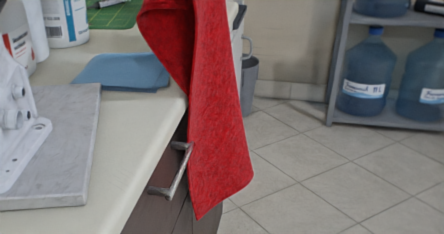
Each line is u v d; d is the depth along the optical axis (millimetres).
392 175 1875
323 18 2253
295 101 2489
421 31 2174
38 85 759
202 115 796
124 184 512
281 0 2258
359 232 1591
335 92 2137
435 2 1941
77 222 459
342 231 1600
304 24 2291
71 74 796
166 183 740
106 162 552
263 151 2062
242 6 1754
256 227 1629
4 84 515
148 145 584
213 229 1390
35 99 672
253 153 2050
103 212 471
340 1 2194
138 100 698
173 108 674
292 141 2129
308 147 2080
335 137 2149
